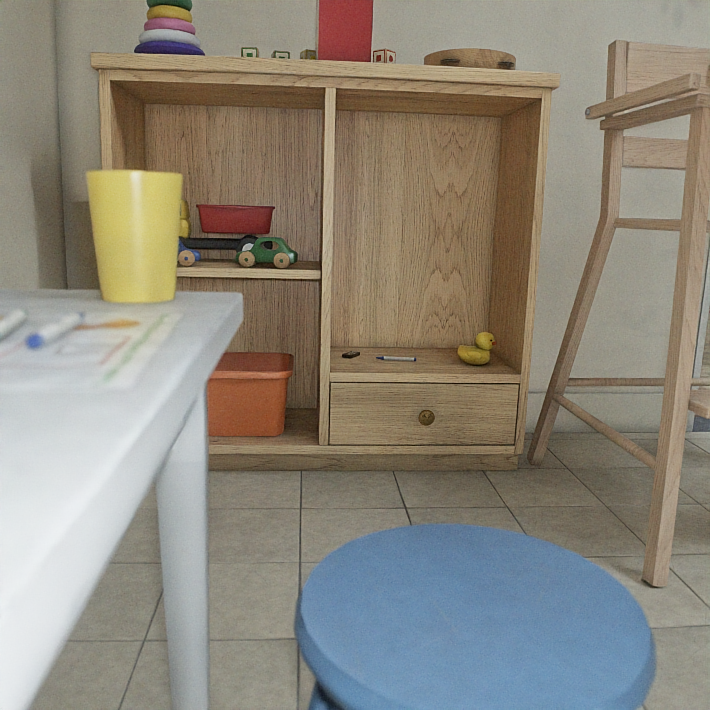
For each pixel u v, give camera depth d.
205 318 0.458
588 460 1.580
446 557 0.545
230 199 1.576
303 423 1.572
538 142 1.329
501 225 1.581
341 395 1.406
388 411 1.421
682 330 1.010
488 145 1.596
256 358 1.614
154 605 0.946
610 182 1.302
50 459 0.194
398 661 0.414
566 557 0.549
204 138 1.543
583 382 1.473
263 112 1.541
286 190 1.582
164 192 0.511
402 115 1.566
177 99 1.451
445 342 1.690
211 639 0.876
